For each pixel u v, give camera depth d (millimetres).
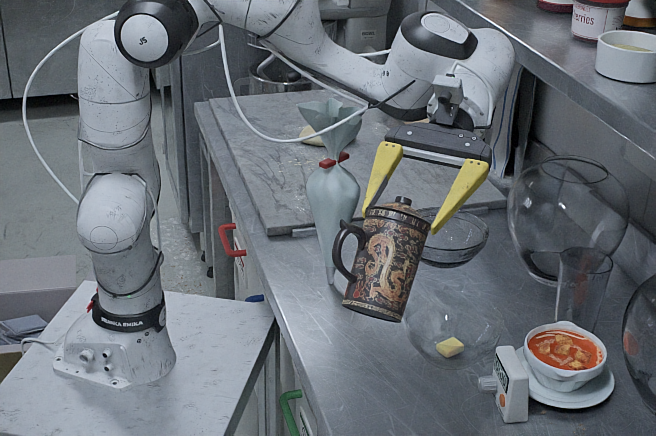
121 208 1373
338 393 1388
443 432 1315
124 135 1371
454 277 1693
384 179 1160
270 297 1656
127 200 1392
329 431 1315
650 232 1661
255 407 2702
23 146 4346
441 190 1966
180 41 1246
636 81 1196
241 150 2131
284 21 1257
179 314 1772
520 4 1545
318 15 1312
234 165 2108
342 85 1357
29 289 2947
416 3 2669
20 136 4452
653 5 1409
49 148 4331
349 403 1368
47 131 4513
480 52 1270
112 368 1570
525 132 2049
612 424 1335
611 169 1765
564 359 1383
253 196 1923
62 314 1762
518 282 1682
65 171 4109
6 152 4281
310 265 1721
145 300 1525
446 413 1352
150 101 1417
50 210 3774
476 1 1554
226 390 1571
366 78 1354
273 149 2140
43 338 1691
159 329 1572
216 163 2158
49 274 2988
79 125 1392
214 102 2402
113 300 1513
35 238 3564
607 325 1563
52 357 1641
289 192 1942
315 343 1501
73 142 4399
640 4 1409
